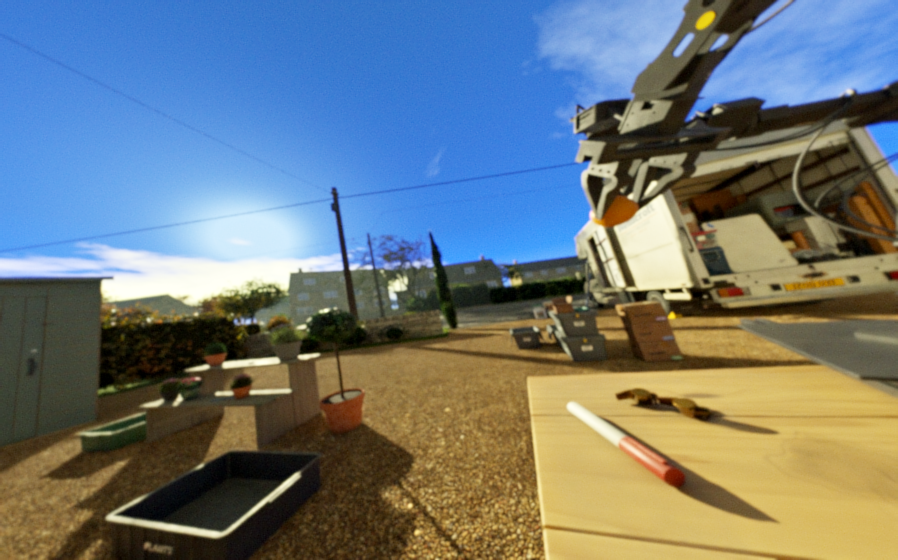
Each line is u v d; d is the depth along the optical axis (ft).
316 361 15.563
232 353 20.340
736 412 0.881
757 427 0.785
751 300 9.883
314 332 5.429
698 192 16.994
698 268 10.720
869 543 0.434
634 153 0.780
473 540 2.461
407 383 8.150
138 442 6.143
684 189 16.342
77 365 8.521
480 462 3.668
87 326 8.933
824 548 0.435
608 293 23.685
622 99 0.889
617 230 16.752
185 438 5.998
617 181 0.817
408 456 4.060
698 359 6.796
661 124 0.748
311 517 3.037
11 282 7.809
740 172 14.281
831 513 0.493
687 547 0.471
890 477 0.553
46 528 3.465
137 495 3.949
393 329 19.458
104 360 14.250
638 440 0.798
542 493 0.636
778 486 0.568
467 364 9.714
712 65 0.651
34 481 4.877
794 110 1.130
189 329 18.196
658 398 0.984
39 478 4.954
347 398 5.451
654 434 0.818
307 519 3.022
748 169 13.982
